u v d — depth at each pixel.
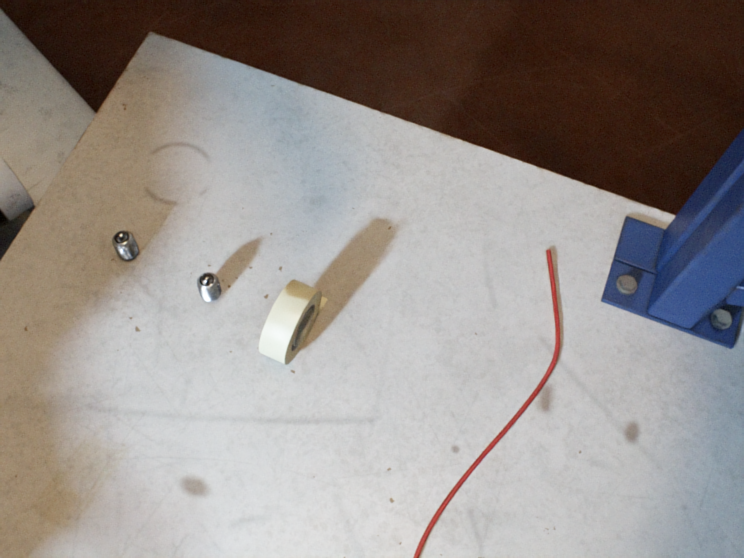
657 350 0.598
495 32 1.806
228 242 0.616
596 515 0.547
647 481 0.559
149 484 0.540
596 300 0.612
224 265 0.608
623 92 1.758
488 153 0.661
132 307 0.590
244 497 0.540
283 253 0.614
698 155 1.701
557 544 0.538
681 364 0.595
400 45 1.777
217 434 0.556
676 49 1.815
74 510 0.530
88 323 0.583
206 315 0.591
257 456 0.551
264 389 0.571
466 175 0.651
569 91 1.751
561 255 0.626
